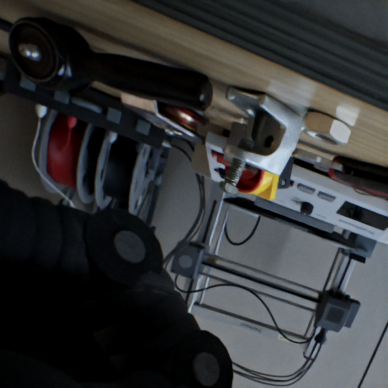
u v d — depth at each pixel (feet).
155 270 0.206
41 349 0.246
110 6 0.530
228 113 1.091
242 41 0.504
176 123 1.215
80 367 0.232
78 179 2.191
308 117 0.683
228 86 0.748
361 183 1.047
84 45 0.722
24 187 3.361
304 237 3.628
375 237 1.939
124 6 0.508
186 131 1.165
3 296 0.229
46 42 0.694
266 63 0.521
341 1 0.521
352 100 0.541
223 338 3.902
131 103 1.130
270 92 0.671
